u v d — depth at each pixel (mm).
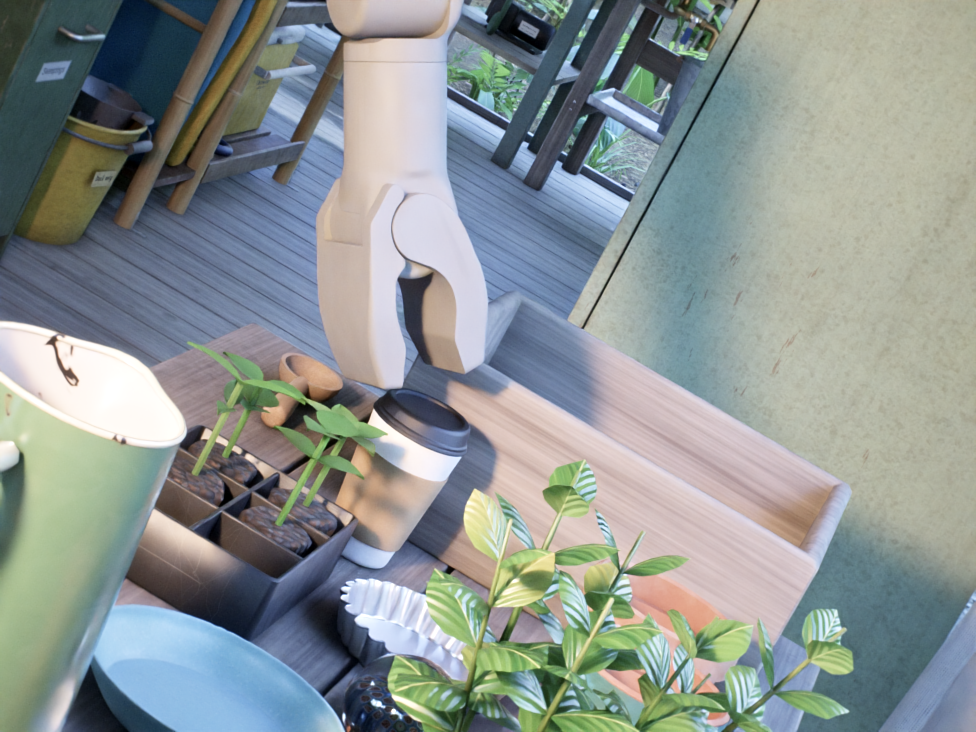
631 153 9556
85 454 1047
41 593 1061
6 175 4377
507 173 7771
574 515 1041
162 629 1379
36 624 1066
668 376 2822
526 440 1724
